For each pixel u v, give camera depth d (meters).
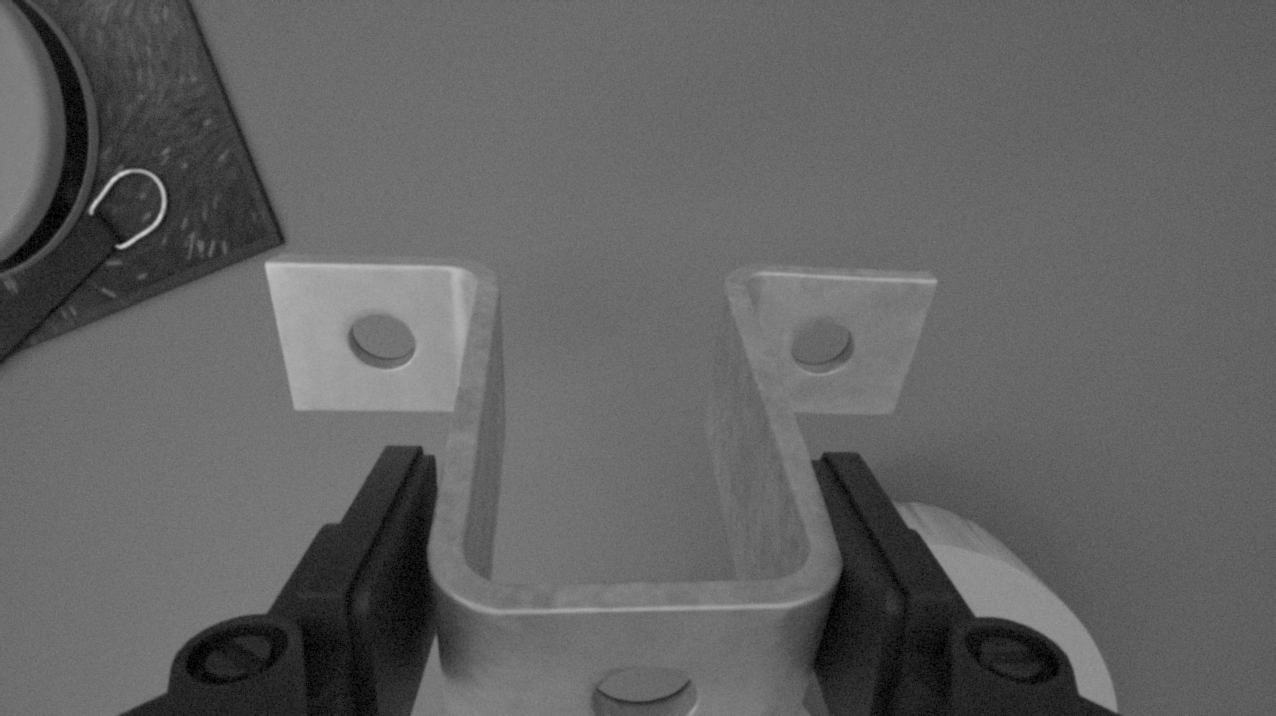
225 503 0.328
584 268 0.301
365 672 0.092
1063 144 0.278
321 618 0.088
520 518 0.315
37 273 0.320
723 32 0.287
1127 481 0.287
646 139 0.294
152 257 0.317
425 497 0.118
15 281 0.325
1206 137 0.273
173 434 0.328
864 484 0.115
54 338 0.330
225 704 0.075
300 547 0.327
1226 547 0.285
